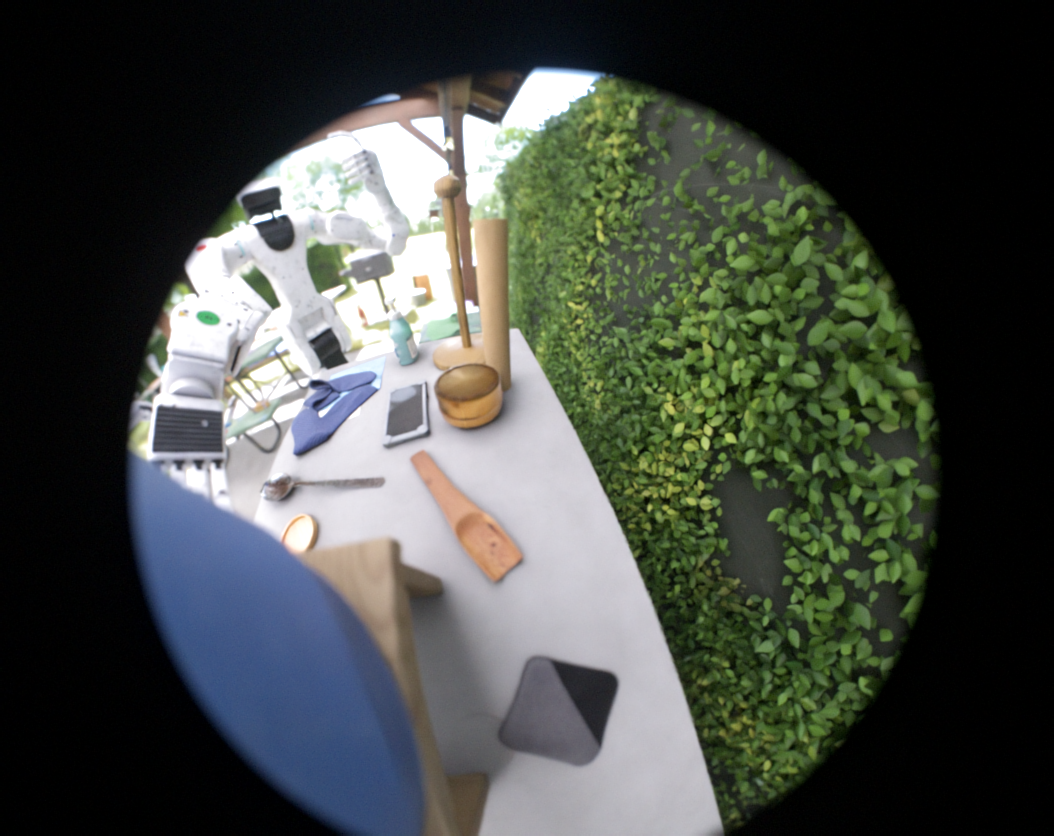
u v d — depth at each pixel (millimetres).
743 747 262
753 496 370
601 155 336
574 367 1046
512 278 1558
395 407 375
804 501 262
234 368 170
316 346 610
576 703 173
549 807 107
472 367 353
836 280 123
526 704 167
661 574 720
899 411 101
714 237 249
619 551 266
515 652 203
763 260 199
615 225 472
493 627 216
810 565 229
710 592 504
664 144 204
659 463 594
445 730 151
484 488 307
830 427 187
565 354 1113
